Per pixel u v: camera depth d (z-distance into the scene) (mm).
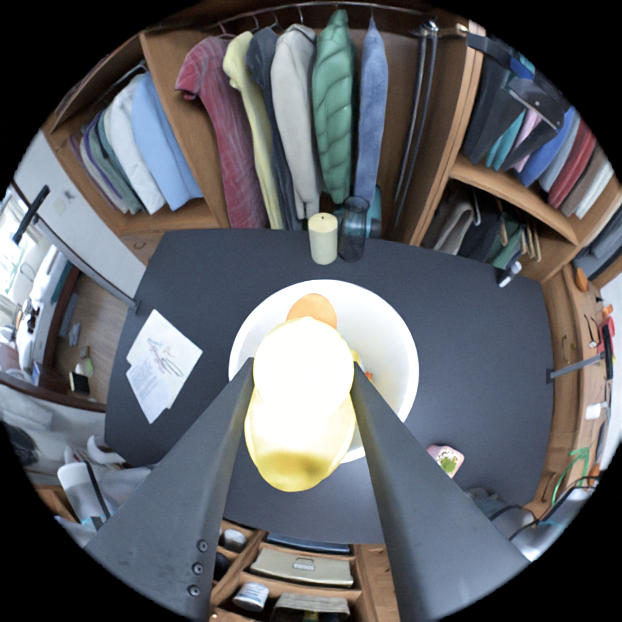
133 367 591
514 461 394
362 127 459
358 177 637
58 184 402
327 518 412
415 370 304
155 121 409
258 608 182
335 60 271
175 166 619
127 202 814
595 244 328
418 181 671
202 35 196
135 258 1272
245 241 747
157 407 541
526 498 303
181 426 521
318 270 683
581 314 415
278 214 909
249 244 740
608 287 356
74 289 1788
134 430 507
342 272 676
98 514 96
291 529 399
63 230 572
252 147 731
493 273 653
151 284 713
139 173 589
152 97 335
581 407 295
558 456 321
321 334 84
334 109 412
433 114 424
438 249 1128
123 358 605
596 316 395
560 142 163
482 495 343
